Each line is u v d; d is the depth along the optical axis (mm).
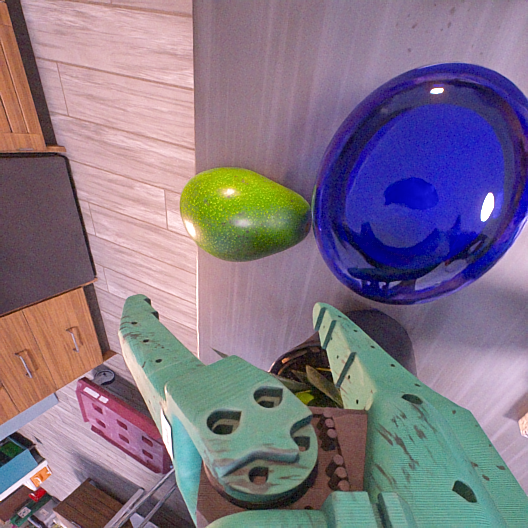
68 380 1686
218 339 318
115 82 1007
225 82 188
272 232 186
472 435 68
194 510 78
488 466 62
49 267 1335
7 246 1164
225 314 294
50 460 4405
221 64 184
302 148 190
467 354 215
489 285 186
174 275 1364
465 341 210
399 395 64
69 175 1312
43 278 1331
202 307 303
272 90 180
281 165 200
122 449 2183
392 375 88
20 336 1360
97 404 1973
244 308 280
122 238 1379
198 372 61
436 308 207
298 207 184
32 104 1080
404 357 181
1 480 3985
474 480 55
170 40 873
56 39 1015
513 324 192
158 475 2825
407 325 222
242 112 193
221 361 65
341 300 234
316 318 123
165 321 1567
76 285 1483
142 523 1833
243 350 311
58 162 1206
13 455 4119
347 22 152
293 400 55
